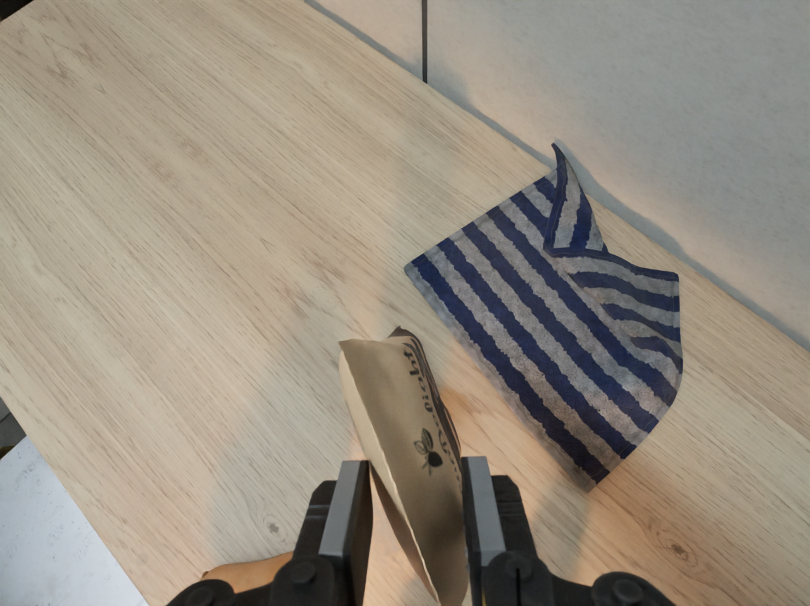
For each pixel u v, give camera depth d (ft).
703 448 1.554
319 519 0.404
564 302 1.738
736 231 1.577
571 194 1.791
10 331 1.821
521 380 1.648
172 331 1.788
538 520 1.506
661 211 1.749
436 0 1.809
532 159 1.974
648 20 1.307
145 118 2.153
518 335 1.704
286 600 0.310
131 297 1.845
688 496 1.507
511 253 1.816
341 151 2.034
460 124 2.053
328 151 2.037
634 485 1.527
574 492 1.529
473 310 1.745
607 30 1.412
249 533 1.534
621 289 1.677
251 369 1.722
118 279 1.875
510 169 1.962
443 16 1.842
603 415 1.586
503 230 1.851
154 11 2.397
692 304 1.726
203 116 2.139
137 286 1.860
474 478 0.419
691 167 1.533
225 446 1.633
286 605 0.307
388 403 0.436
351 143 2.046
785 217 1.418
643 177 1.700
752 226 1.521
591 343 1.681
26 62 2.321
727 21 1.170
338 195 1.958
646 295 1.726
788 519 1.468
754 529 1.464
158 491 1.592
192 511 1.565
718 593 1.410
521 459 1.572
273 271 1.854
